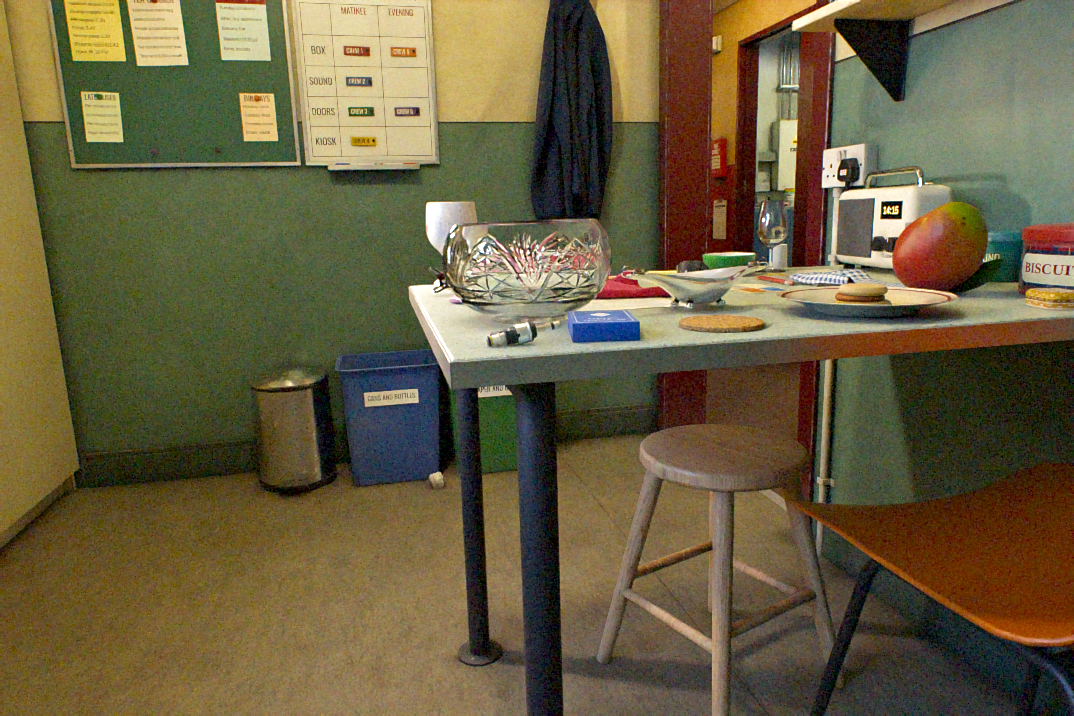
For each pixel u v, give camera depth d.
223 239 2.396
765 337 0.706
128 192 2.307
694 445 1.303
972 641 1.355
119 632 1.563
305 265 2.470
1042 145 1.158
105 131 2.250
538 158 2.507
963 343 0.756
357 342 2.558
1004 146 1.227
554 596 0.763
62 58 2.188
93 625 1.593
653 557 1.834
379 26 2.372
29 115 2.207
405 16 2.384
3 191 2.047
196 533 2.054
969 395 1.339
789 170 6.390
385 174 2.474
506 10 2.464
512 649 1.461
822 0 1.656
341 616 1.601
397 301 2.563
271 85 2.332
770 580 1.387
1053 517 0.946
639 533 1.334
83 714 1.303
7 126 2.097
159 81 2.258
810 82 4.159
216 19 2.262
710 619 1.549
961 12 1.294
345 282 2.511
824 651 1.312
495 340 0.690
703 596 1.642
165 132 2.288
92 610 1.656
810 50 4.143
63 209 2.274
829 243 1.718
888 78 1.441
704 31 2.540
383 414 2.338
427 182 2.510
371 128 2.425
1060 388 1.158
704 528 1.993
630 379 2.824
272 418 2.291
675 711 1.267
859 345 0.727
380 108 2.420
